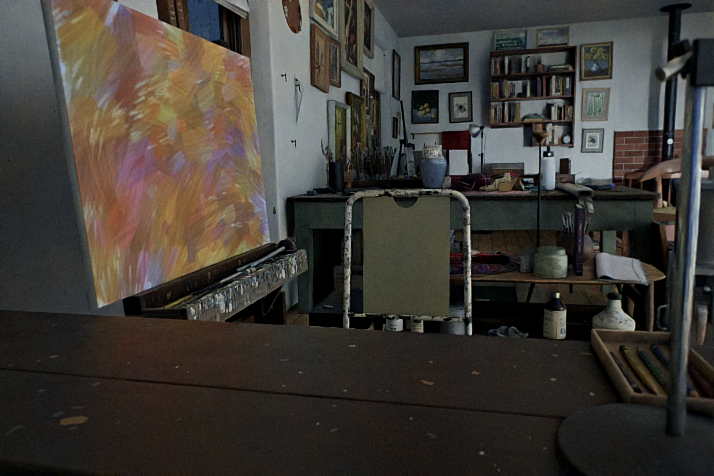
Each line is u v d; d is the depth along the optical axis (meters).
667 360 0.594
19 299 1.454
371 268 1.607
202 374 0.619
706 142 6.777
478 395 0.546
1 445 0.470
